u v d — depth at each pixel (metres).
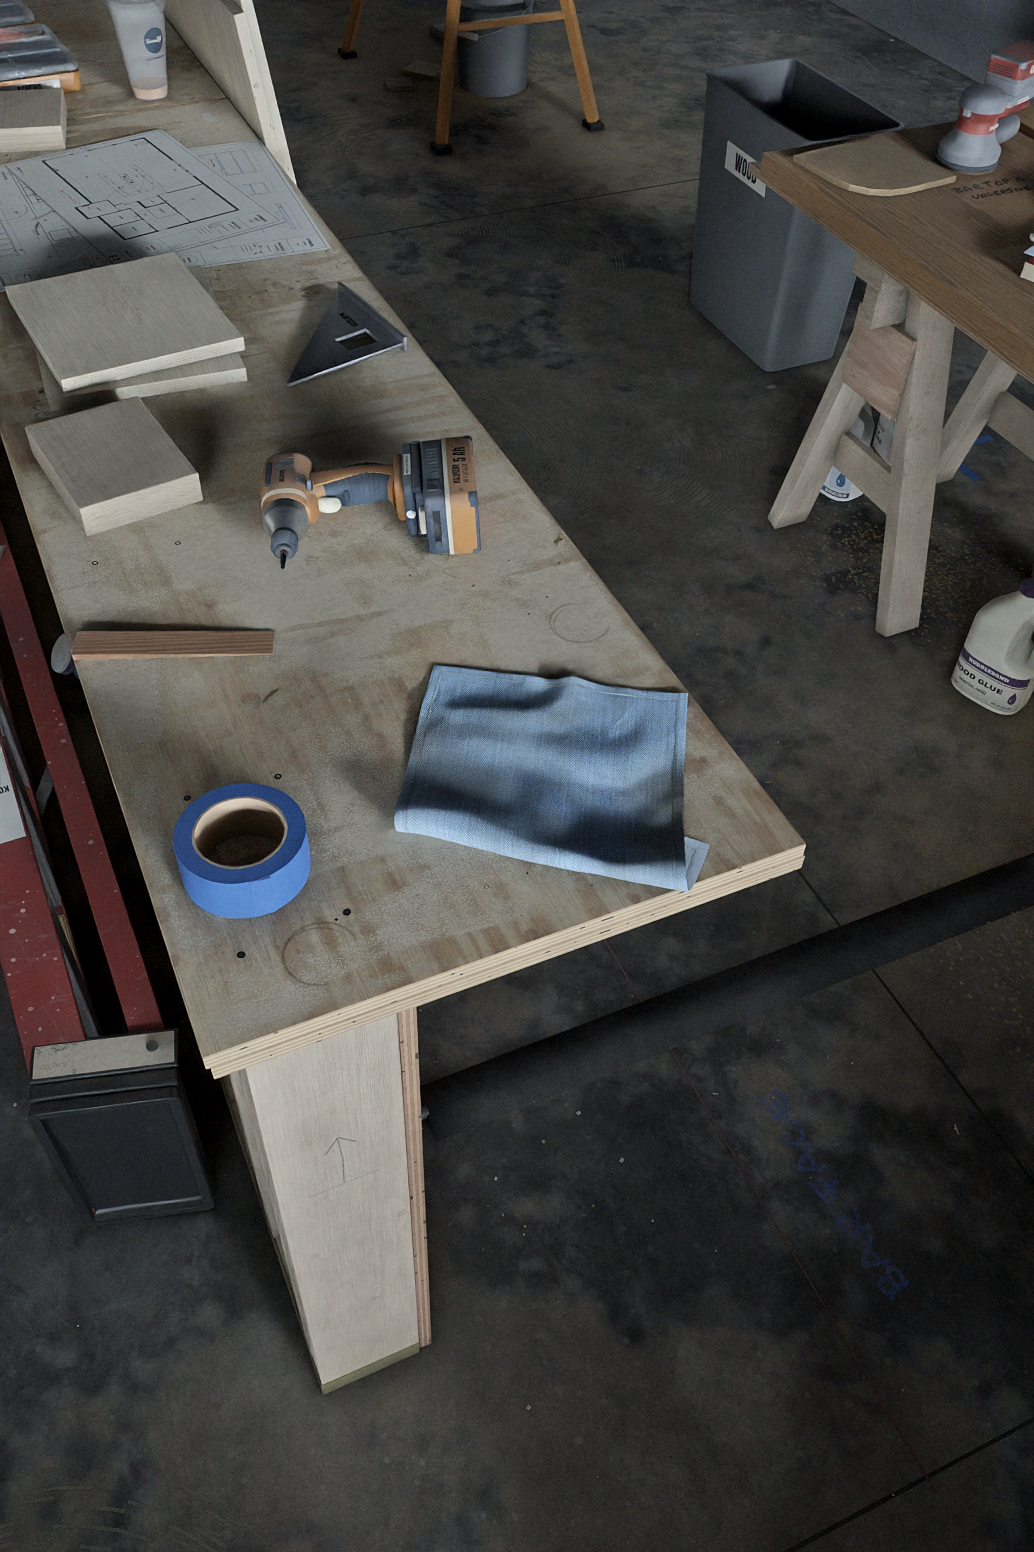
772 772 2.519
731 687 2.682
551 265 3.950
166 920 1.081
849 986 2.184
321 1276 1.448
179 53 2.461
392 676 1.292
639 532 3.038
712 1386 1.740
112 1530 1.606
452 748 1.219
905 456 2.556
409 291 3.814
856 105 3.270
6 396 1.626
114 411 1.539
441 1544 1.605
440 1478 1.655
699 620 2.825
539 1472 1.663
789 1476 1.667
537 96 4.887
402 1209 1.413
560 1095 2.031
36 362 1.683
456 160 4.466
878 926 2.258
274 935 1.074
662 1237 1.879
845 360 2.634
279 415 1.612
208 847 1.126
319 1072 1.139
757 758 2.544
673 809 1.178
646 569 2.943
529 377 3.500
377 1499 1.637
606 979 2.181
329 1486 1.646
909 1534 1.626
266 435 1.580
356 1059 1.149
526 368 3.532
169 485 1.448
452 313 3.730
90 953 2.191
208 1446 1.674
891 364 2.491
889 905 2.304
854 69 5.170
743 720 2.616
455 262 3.947
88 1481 1.643
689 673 2.708
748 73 3.415
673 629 2.803
